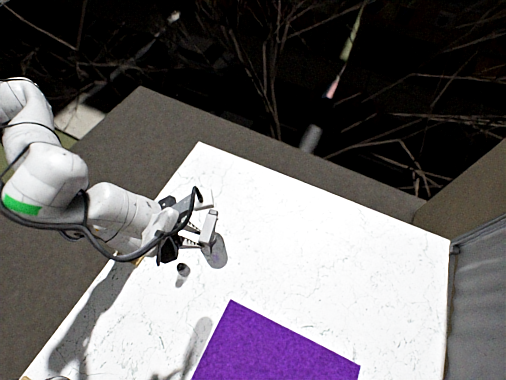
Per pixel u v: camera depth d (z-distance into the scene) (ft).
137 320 3.239
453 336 3.085
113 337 3.149
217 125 8.422
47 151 1.089
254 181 4.228
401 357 3.049
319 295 3.382
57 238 6.567
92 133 8.266
